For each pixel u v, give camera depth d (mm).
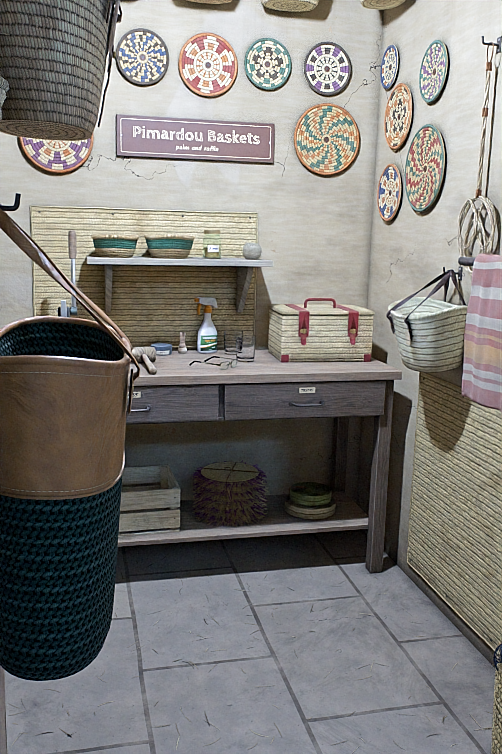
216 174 2898
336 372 2611
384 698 2065
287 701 2041
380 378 2653
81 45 851
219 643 2320
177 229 2899
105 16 892
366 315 2860
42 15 804
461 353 2304
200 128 2834
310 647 2310
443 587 2519
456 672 2197
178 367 2630
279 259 3022
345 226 3058
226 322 3016
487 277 1904
